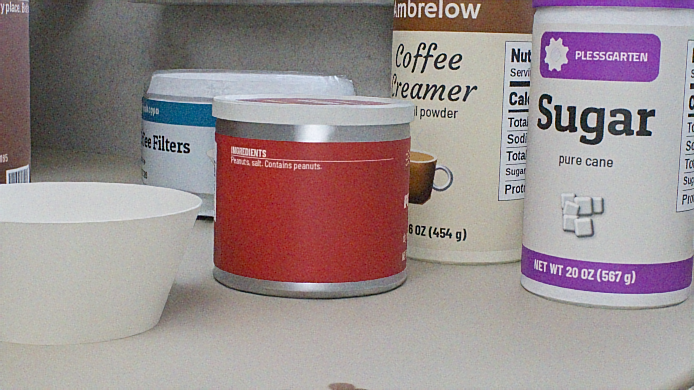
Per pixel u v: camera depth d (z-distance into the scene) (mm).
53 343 447
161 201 522
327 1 890
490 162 620
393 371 423
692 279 606
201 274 585
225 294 541
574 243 533
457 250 625
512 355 449
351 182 531
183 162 748
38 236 424
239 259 545
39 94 1205
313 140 524
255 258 539
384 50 932
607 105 519
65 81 1177
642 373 429
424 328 488
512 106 620
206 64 1054
